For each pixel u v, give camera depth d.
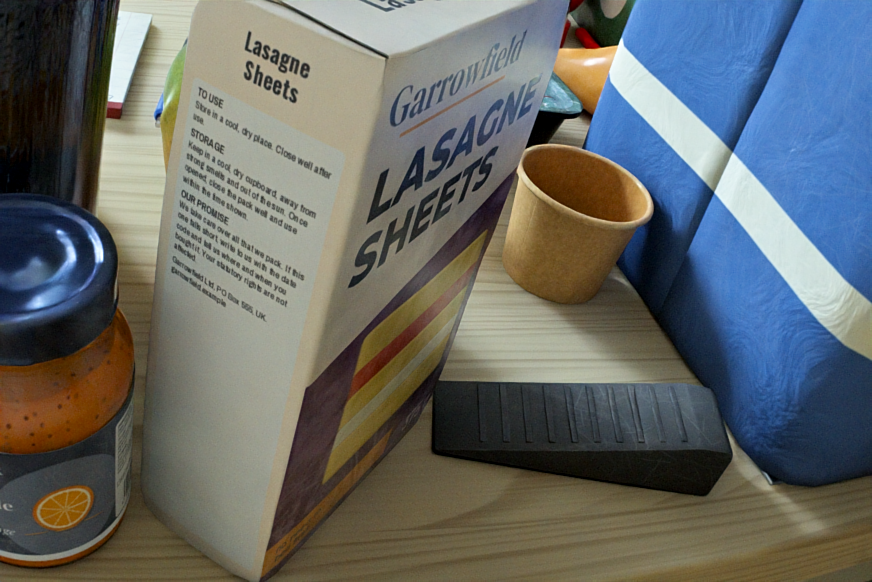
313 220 0.206
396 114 0.196
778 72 0.386
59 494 0.244
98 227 0.246
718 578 0.363
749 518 0.376
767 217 0.392
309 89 0.191
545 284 0.462
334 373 0.245
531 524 0.345
